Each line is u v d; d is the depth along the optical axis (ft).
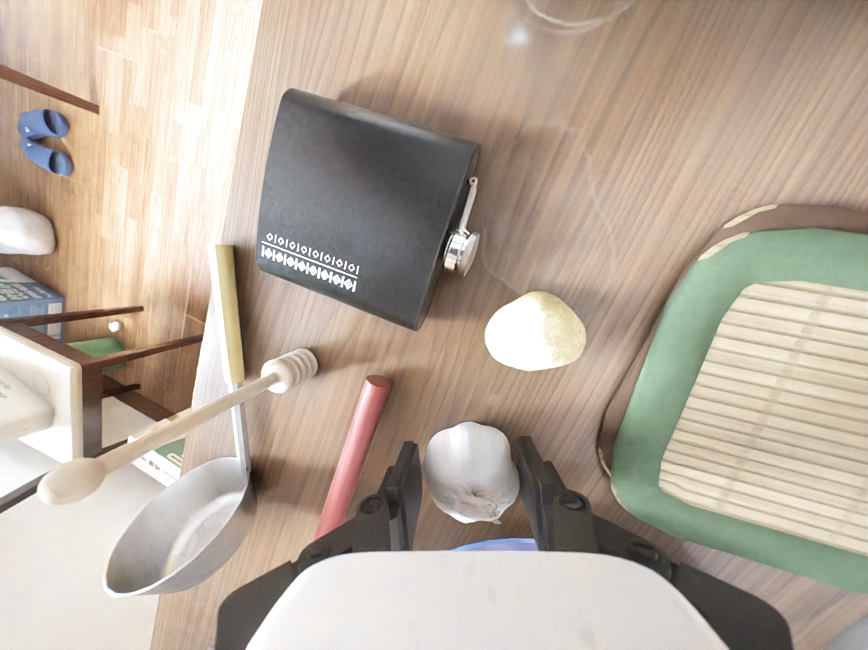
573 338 0.415
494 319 0.453
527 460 0.405
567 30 0.396
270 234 0.470
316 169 0.429
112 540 3.039
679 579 0.253
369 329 0.553
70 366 2.815
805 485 0.419
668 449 0.450
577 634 0.176
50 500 0.254
